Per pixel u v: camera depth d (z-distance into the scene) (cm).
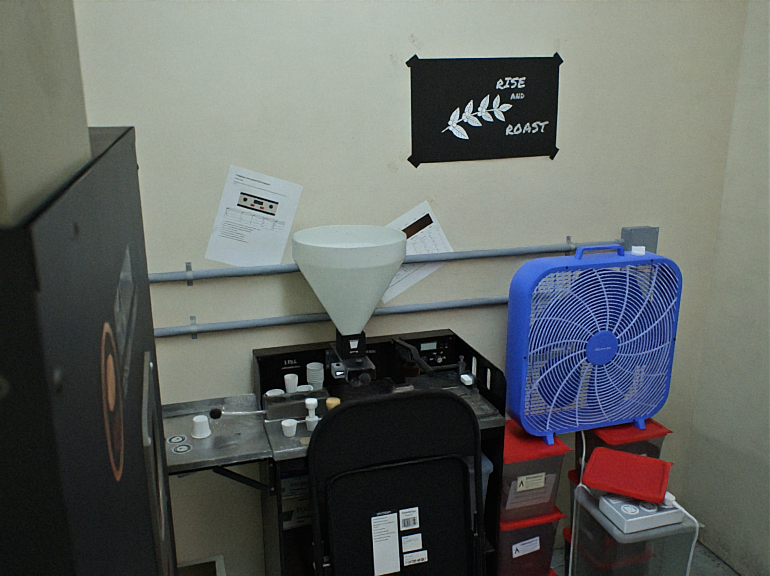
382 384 210.6
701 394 261.7
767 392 231.8
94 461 24.0
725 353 248.3
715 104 232.7
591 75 216.0
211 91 183.9
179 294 195.7
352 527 176.8
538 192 221.4
